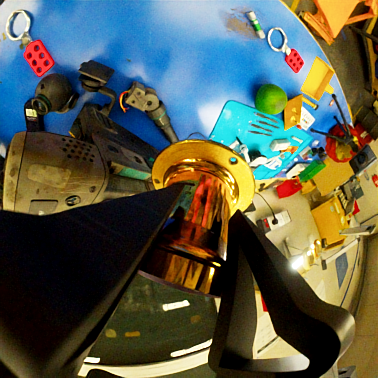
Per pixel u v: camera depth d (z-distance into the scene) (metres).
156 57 0.155
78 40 0.092
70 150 0.073
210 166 0.093
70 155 0.071
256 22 0.091
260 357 0.254
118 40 0.116
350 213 0.857
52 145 0.061
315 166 0.596
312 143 0.440
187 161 0.098
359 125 1.097
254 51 0.148
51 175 0.059
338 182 0.554
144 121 0.262
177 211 0.071
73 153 0.073
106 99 0.197
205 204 0.074
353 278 0.542
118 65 0.152
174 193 0.053
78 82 0.151
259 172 0.576
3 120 0.115
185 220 0.066
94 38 0.100
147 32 0.116
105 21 0.083
